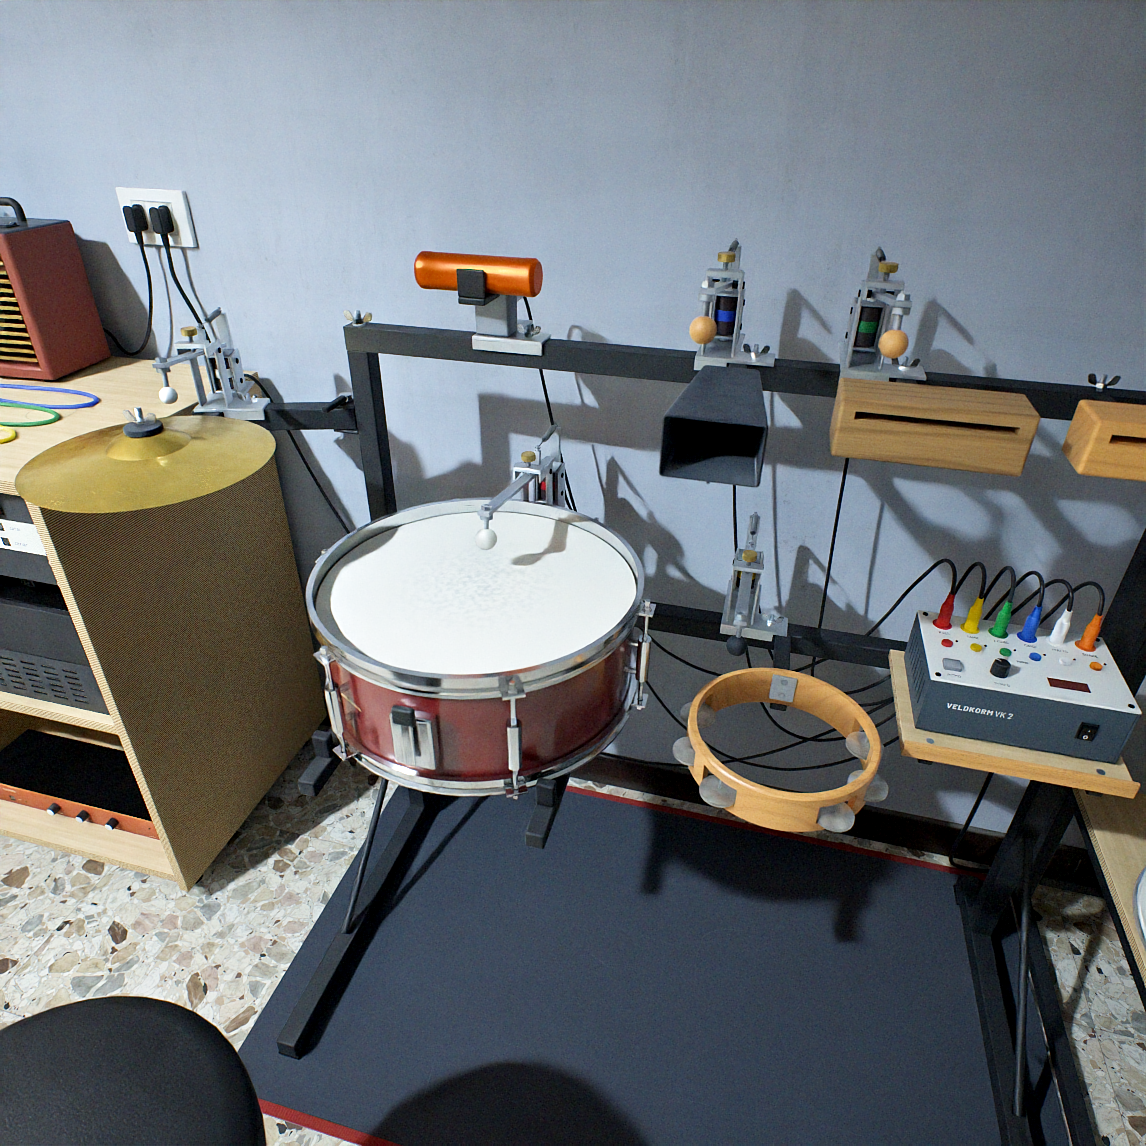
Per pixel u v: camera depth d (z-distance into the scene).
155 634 1.116
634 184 0.990
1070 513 1.058
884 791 0.790
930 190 0.912
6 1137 0.581
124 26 1.052
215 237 1.174
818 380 0.864
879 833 1.423
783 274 0.999
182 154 1.122
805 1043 1.122
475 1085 1.068
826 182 0.935
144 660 1.103
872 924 1.285
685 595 1.284
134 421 0.814
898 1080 1.082
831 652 1.039
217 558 1.223
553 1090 1.064
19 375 1.181
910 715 0.905
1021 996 1.047
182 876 1.256
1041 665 0.864
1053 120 0.851
